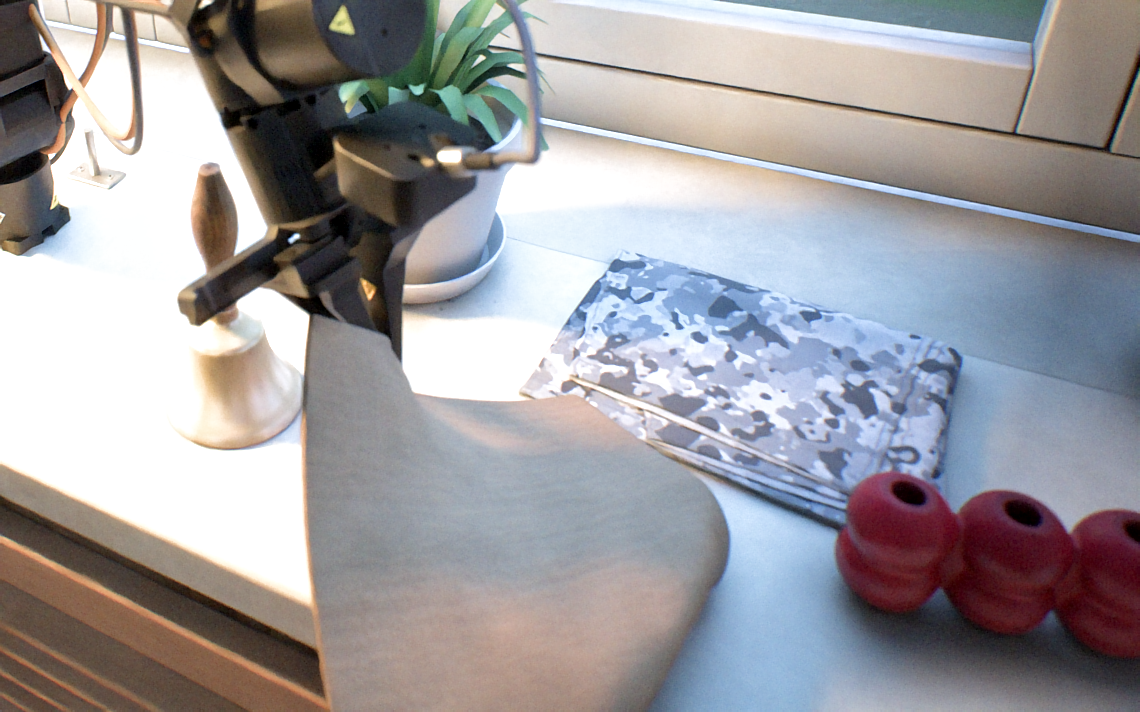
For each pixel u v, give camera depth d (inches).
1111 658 17.90
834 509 20.66
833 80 29.53
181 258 29.53
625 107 33.00
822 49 29.29
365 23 16.55
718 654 18.46
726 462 21.77
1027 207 28.41
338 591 16.85
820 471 21.26
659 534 18.92
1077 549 17.43
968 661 18.04
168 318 27.34
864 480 18.66
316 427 18.15
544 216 30.05
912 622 18.71
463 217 25.68
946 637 18.43
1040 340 24.46
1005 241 27.63
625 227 29.33
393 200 16.45
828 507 20.71
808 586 19.46
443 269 26.73
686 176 31.27
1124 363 23.66
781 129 30.81
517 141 25.63
